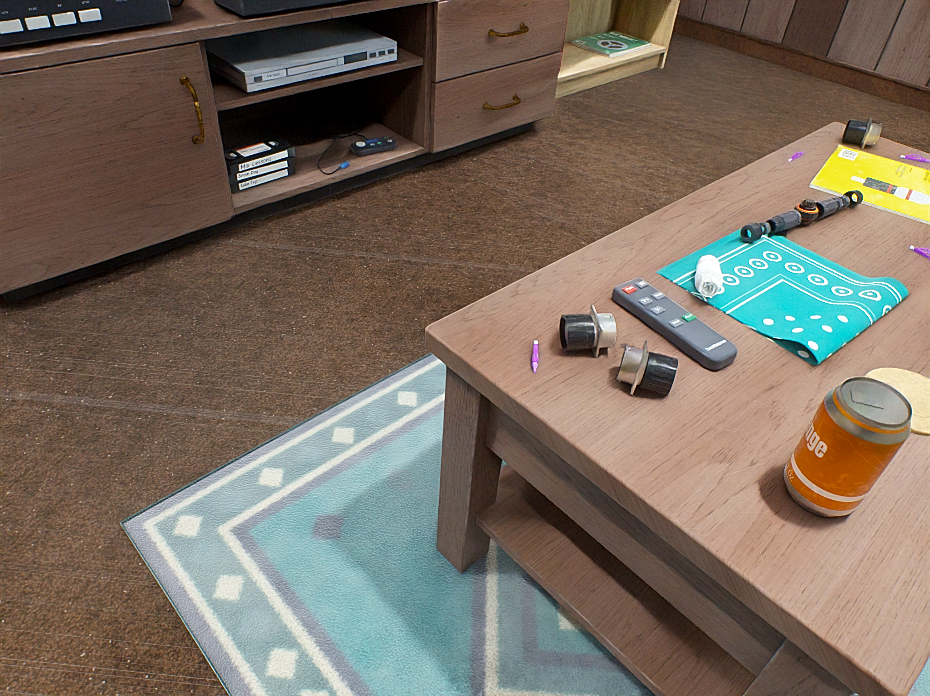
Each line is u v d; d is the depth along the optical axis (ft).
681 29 10.929
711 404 2.314
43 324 4.631
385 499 3.685
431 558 3.428
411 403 4.249
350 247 5.595
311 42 5.592
